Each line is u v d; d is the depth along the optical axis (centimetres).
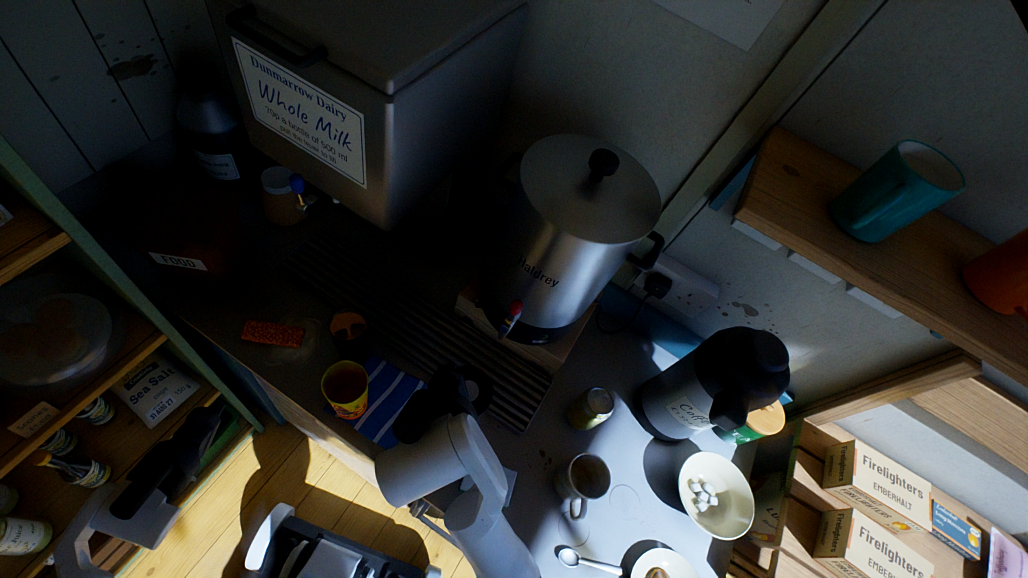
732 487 90.7
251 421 151.8
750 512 86.5
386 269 105.4
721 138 68.9
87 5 76.2
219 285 95.7
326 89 54.6
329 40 49.5
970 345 50.0
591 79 74.2
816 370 90.8
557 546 82.3
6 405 80.6
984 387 71.9
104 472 104.8
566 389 98.4
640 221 63.8
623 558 83.3
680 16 61.4
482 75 67.7
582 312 83.5
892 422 89.5
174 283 94.0
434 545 157.6
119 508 64.6
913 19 49.5
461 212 100.2
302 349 91.9
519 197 66.2
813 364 90.2
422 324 99.5
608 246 61.9
